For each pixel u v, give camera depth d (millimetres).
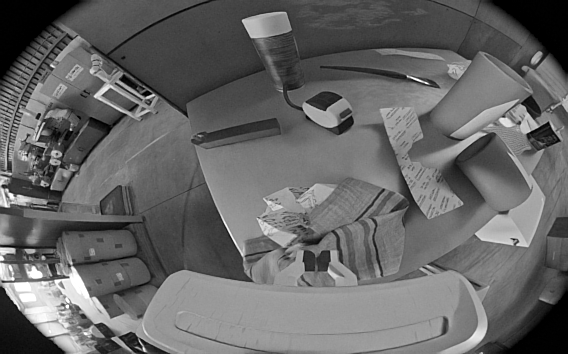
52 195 1939
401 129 215
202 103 320
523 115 136
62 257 481
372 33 229
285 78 237
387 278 175
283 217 175
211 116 301
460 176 186
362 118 240
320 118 224
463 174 185
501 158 102
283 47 164
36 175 1176
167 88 272
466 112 132
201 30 153
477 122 130
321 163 235
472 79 85
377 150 224
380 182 213
